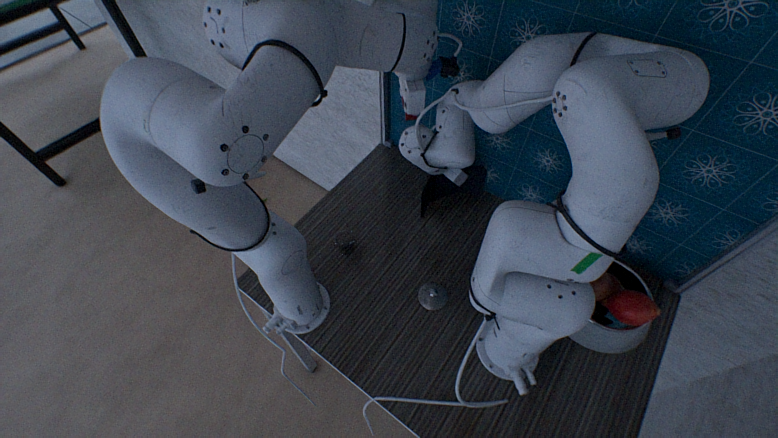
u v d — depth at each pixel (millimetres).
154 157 387
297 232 618
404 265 901
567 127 387
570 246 448
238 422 1449
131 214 2051
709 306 996
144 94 335
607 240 425
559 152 803
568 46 460
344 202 1017
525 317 538
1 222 2041
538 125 790
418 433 697
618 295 742
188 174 404
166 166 394
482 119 577
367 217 986
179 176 399
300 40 333
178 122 316
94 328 1681
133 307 1735
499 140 881
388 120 1080
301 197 2091
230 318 1693
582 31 620
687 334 1109
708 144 619
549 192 895
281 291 665
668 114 395
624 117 346
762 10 478
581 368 756
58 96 2686
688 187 686
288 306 723
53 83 2780
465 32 749
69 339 1655
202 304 1735
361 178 1066
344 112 1493
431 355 778
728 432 949
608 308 760
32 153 1988
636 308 709
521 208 475
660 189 722
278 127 355
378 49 484
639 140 350
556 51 455
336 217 989
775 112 539
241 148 330
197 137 308
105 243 1945
